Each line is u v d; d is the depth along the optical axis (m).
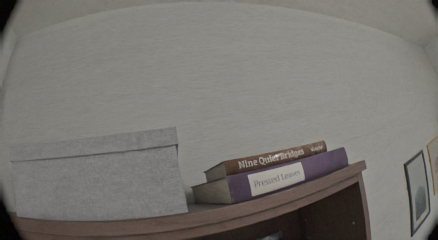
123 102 0.645
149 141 0.329
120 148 0.314
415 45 1.527
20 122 0.513
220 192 0.346
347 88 0.895
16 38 0.599
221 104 0.718
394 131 0.894
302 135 0.745
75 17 0.715
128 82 0.673
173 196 0.311
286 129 0.738
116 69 0.679
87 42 0.690
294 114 0.768
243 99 0.743
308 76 0.855
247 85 0.767
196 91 0.715
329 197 0.468
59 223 0.220
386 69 1.079
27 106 0.541
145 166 0.318
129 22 0.763
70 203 0.262
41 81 0.589
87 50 0.679
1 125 0.476
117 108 0.633
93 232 0.233
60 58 0.640
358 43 1.078
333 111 0.821
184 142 0.645
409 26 1.211
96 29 0.720
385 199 0.732
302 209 0.590
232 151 0.668
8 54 0.550
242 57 0.809
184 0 0.852
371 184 0.741
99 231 0.237
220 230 0.291
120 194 0.292
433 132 1.055
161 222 0.266
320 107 0.810
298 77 0.838
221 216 0.288
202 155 0.643
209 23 0.841
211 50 0.790
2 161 0.436
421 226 0.729
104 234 0.237
